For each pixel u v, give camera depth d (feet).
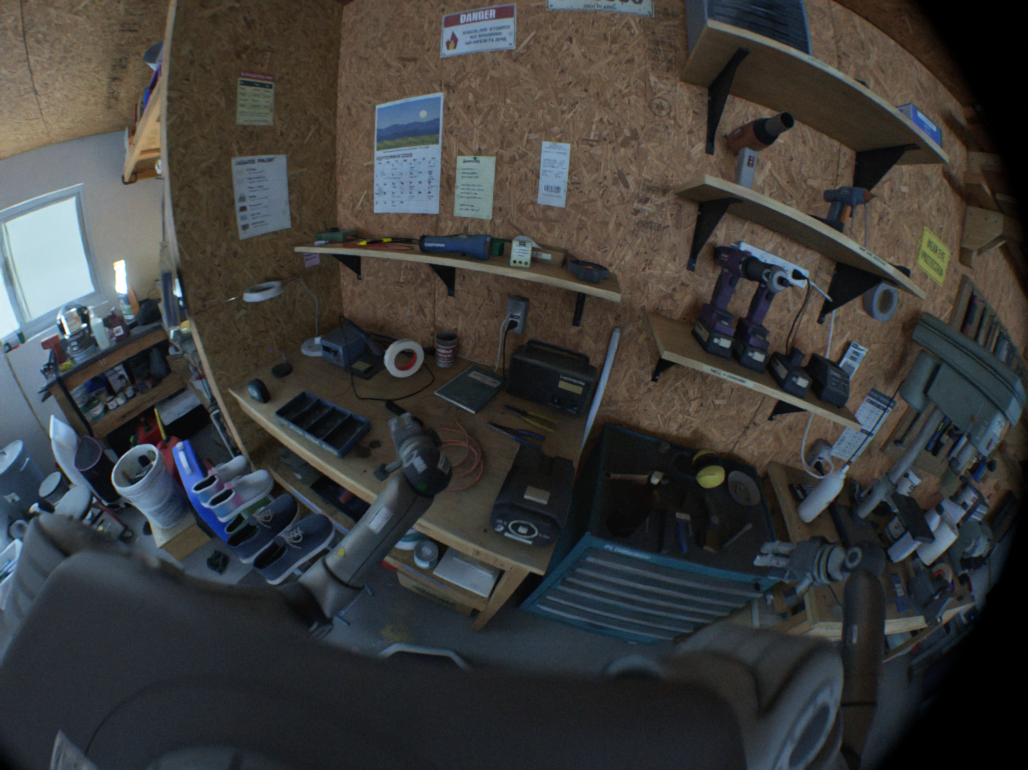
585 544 1.902
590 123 1.843
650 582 1.684
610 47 1.352
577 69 1.613
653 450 2.563
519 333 2.990
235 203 2.322
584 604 2.228
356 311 4.240
